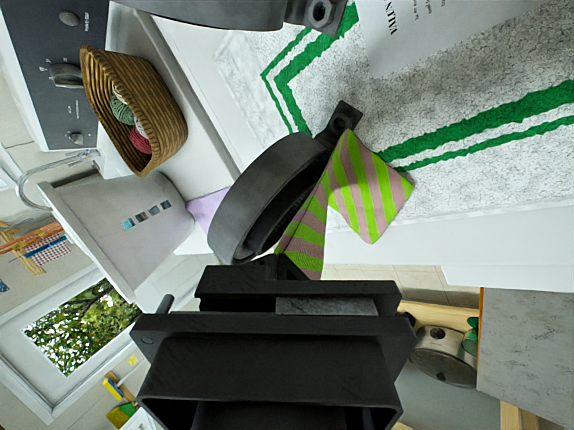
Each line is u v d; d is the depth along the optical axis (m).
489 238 0.193
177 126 0.411
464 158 0.173
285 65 0.224
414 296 1.421
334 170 0.239
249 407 0.066
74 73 0.455
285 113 0.252
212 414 0.069
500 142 0.156
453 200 0.192
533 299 0.366
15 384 1.764
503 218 0.180
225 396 0.066
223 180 0.451
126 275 0.484
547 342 0.385
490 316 0.426
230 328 0.081
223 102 0.308
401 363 0.085
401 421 1.268
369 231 0.245
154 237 0.541
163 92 0.400
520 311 0.388
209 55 0.282
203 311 0.096
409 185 0.202
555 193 0.151
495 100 0.147
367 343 0.077
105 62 0.336
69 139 0.725
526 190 0.160
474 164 0.171
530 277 0.191
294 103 0.239
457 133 0.168
